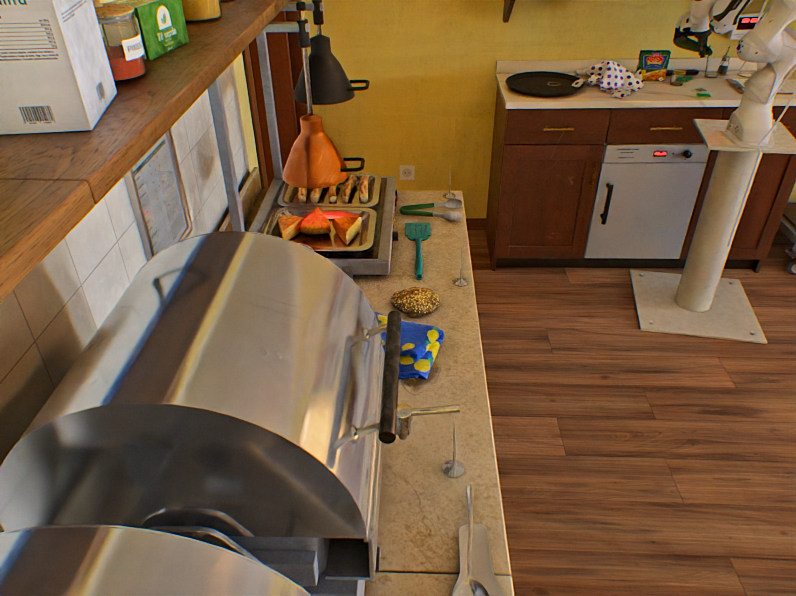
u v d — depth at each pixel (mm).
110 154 680
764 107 2493
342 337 866
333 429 736
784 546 2006
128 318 797
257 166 2221
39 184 616
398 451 1173
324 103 1719
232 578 526
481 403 1275
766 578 1918
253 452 679
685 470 2250
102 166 654
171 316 769
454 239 1838
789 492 2174
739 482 2207
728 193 2680
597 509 2117
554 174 3030
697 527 2060
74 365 781
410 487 1105
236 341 739
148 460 691
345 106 3359
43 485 720
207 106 1679
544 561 1962
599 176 3025
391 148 3480
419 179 3577
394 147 3476
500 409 2505
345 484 708
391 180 2047
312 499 720
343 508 727
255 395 685
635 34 3118
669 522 2075
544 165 3007
